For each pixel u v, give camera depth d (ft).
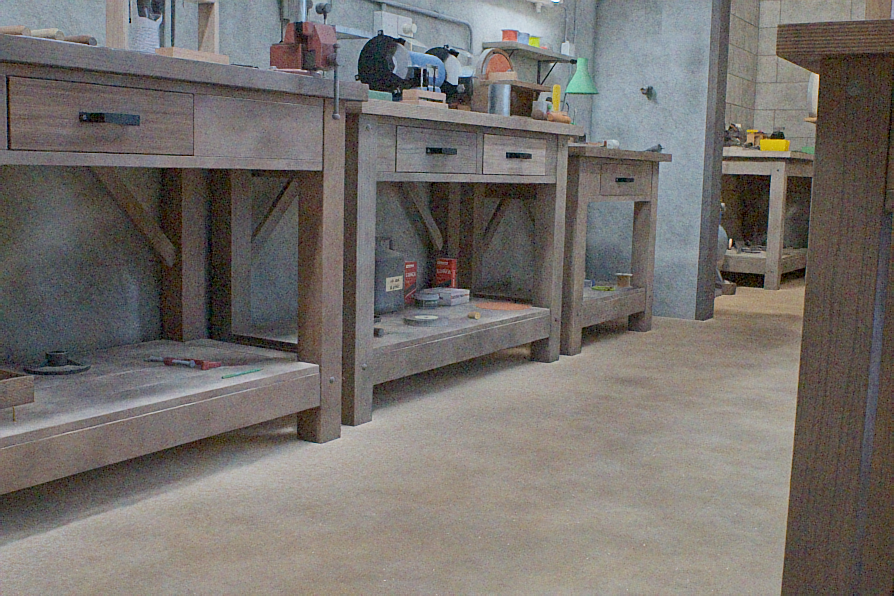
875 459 4.987
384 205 11.608
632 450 8.057
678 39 15.297
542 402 9.681
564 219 11.665
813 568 3.847
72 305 8.087
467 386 10.317
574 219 11.992
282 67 7.361
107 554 5.590
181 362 7.641
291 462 7.477
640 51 15.648
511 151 10.460
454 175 9.572
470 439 8.268
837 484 3.769
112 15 7.547
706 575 5.533
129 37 8.314
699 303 15.517
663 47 15.439
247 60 9.513
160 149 6.327
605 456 7.866
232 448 7.801
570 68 13.957
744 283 21.360
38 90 5.539
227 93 6.784
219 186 9.162
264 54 9.700
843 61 3.615
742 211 23.944
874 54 3.472
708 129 15.179
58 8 7.707
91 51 5.656
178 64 6.212
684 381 10.854
